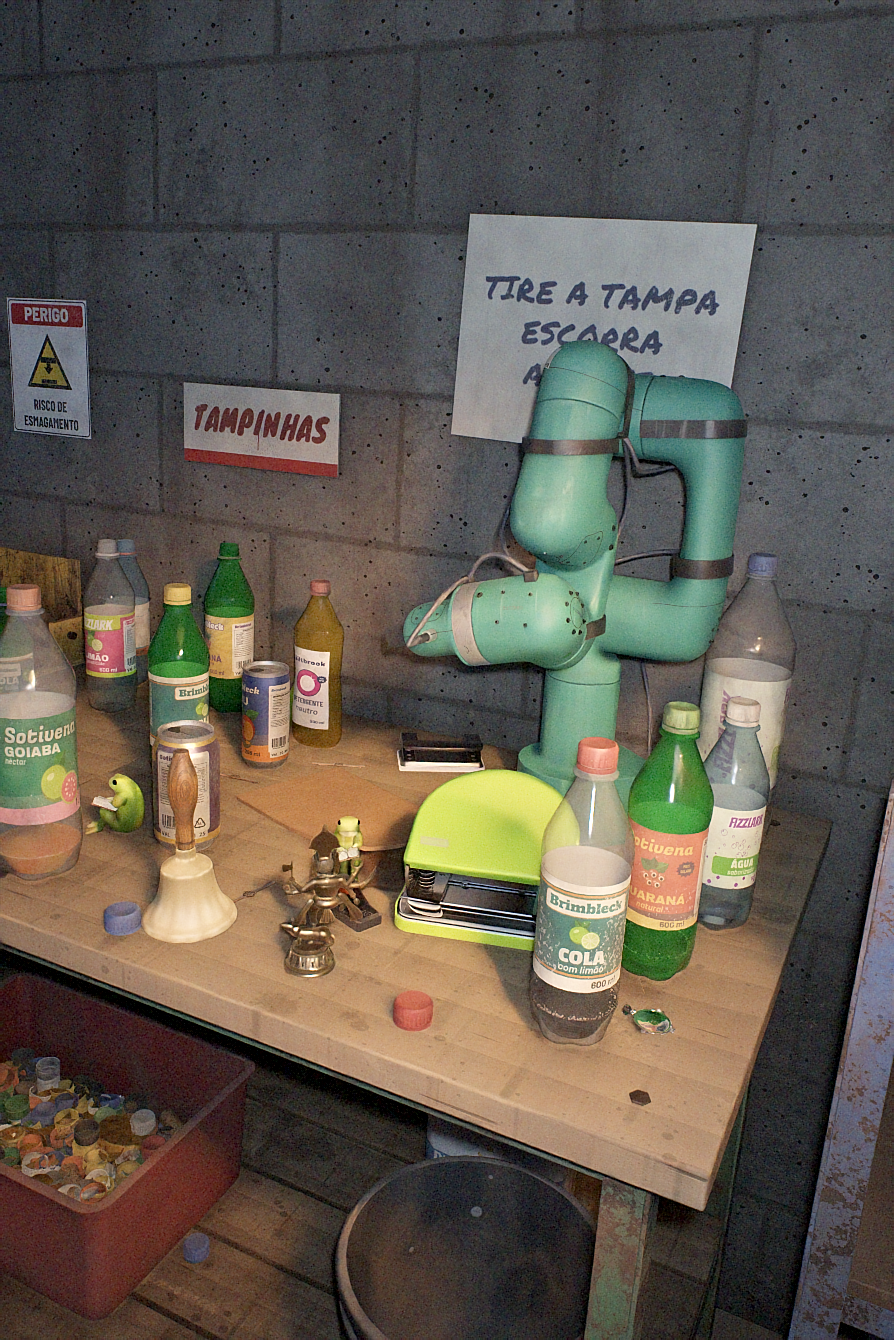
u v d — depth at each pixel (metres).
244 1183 1.390
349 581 1.474
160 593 1.630
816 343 1.144
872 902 0.752
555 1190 1.088
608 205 1.207
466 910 0.950
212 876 0.928
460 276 1.303
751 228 1.139
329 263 1.377
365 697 1.507
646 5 1.142
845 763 1.232
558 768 1.126
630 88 1.168
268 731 1.264
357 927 0.936
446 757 1.328
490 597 0.947
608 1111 0.730
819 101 1.091
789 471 1.186
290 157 1.367
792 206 1.124
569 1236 1.074
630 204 1.196
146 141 1.457
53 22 1.480
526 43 1.206
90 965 0.895
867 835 1.239
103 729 1.386
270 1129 1.488
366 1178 1.410
